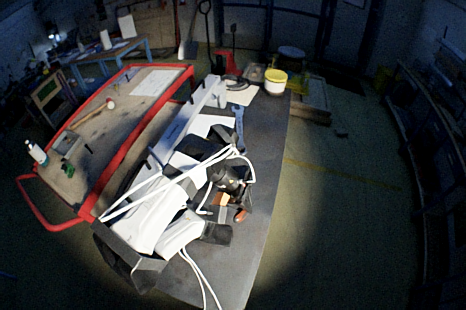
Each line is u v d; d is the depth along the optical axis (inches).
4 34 74.60
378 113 84.22
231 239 21.84
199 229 17.12
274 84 37.20
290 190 59.51
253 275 19.16
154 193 9.54
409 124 64.40
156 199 10.08
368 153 66.91
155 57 133.49
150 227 9.16
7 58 101.37
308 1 85.05
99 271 42.70
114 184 38.73
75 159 27.28
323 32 97.87
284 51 73.53
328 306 34.57
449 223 30.18
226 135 15.14
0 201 52.90
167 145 23.21
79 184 24.05
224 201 16.46
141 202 9.98
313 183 60.46
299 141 72.42
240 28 119.17
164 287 18.29
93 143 29.43
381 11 63.25
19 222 48.04
